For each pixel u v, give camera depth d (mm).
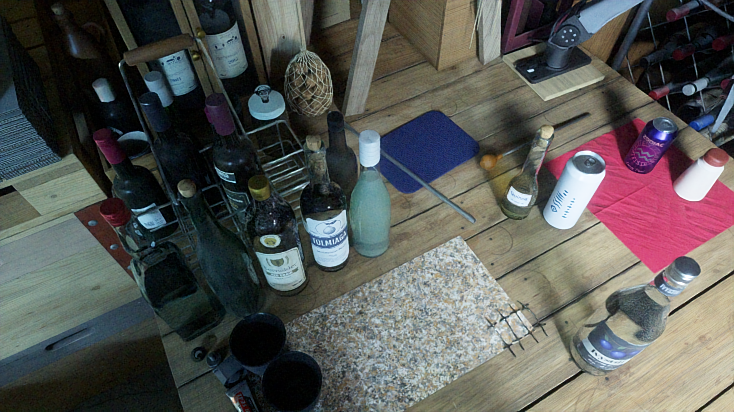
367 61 1025
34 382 1380
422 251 916
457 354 798
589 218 954
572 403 751
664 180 1006
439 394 762
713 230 932
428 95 1172
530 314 838
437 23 1136
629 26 1459
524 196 894
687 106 1389
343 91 1187
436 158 1047
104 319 1329
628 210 962
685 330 817
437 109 1143
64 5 1264
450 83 1197
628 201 975
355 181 917
